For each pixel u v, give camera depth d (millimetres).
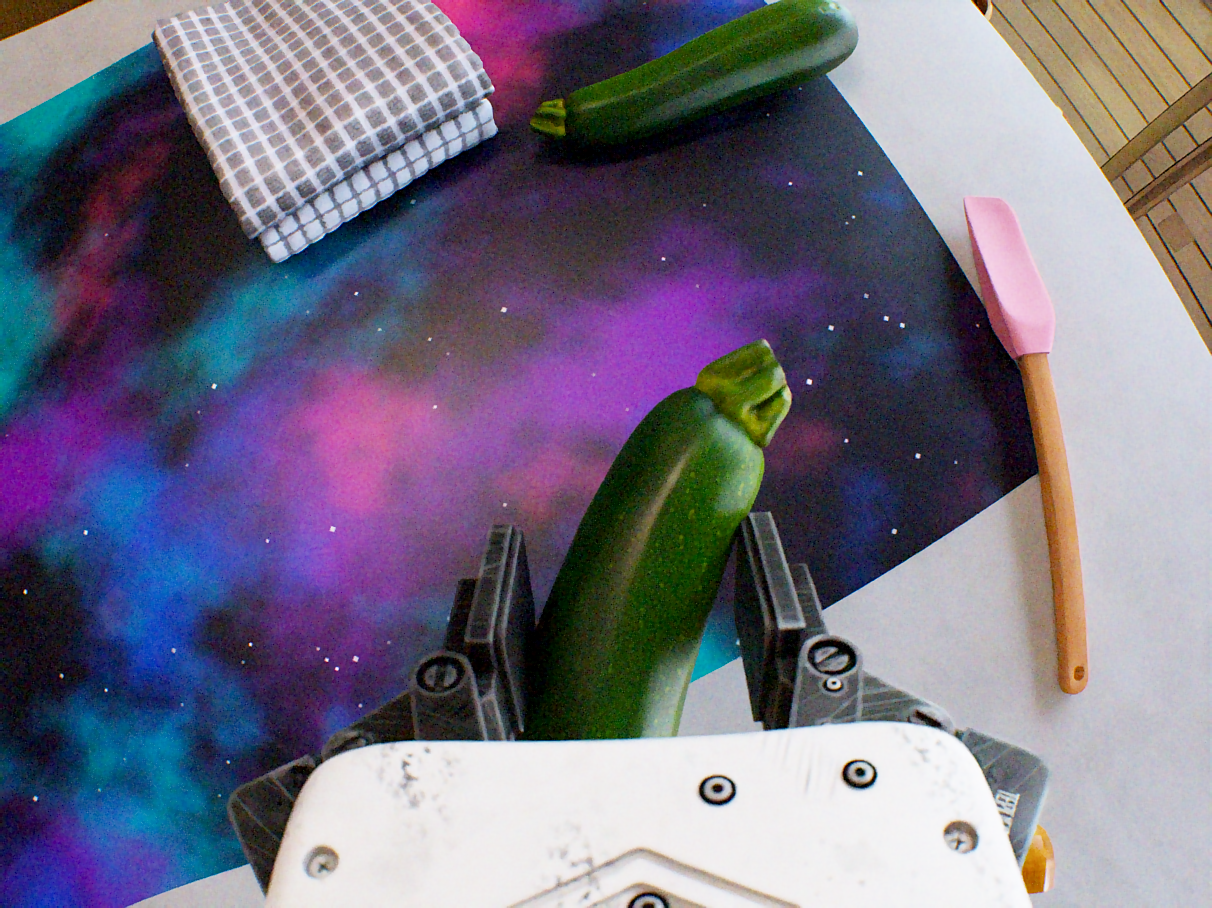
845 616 334
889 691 121
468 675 126
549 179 377
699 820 82
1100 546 339
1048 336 344
